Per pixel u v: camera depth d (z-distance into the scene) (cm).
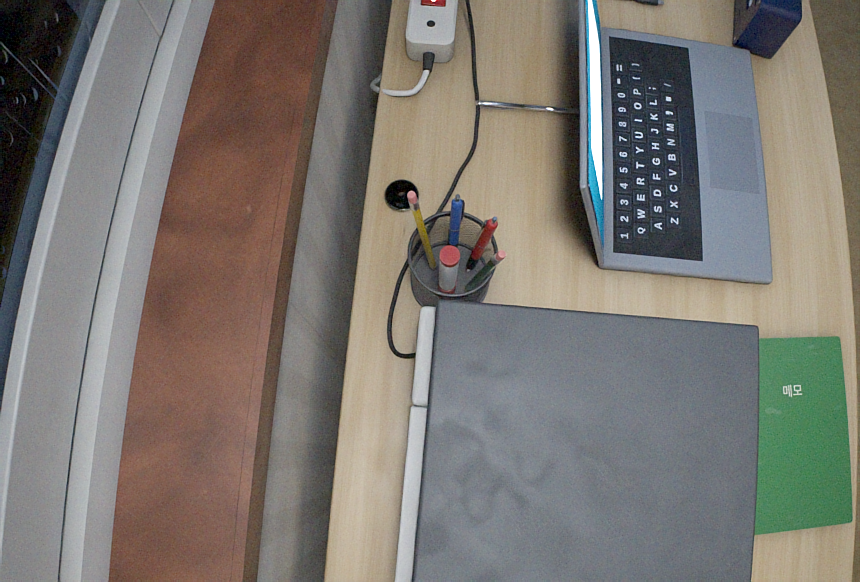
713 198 69.7
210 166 47.8
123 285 42.8
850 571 60.8
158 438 42.9
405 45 76.4
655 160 70.6
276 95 49.2
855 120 154.0
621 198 69.5
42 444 35.7
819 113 74.3
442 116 73.9
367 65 84.1
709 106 72.6
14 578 32.1
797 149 73.0
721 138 71.5
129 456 42.5
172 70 46.8
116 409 42.2
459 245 69.8
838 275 69.1
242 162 47.8
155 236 46.3
